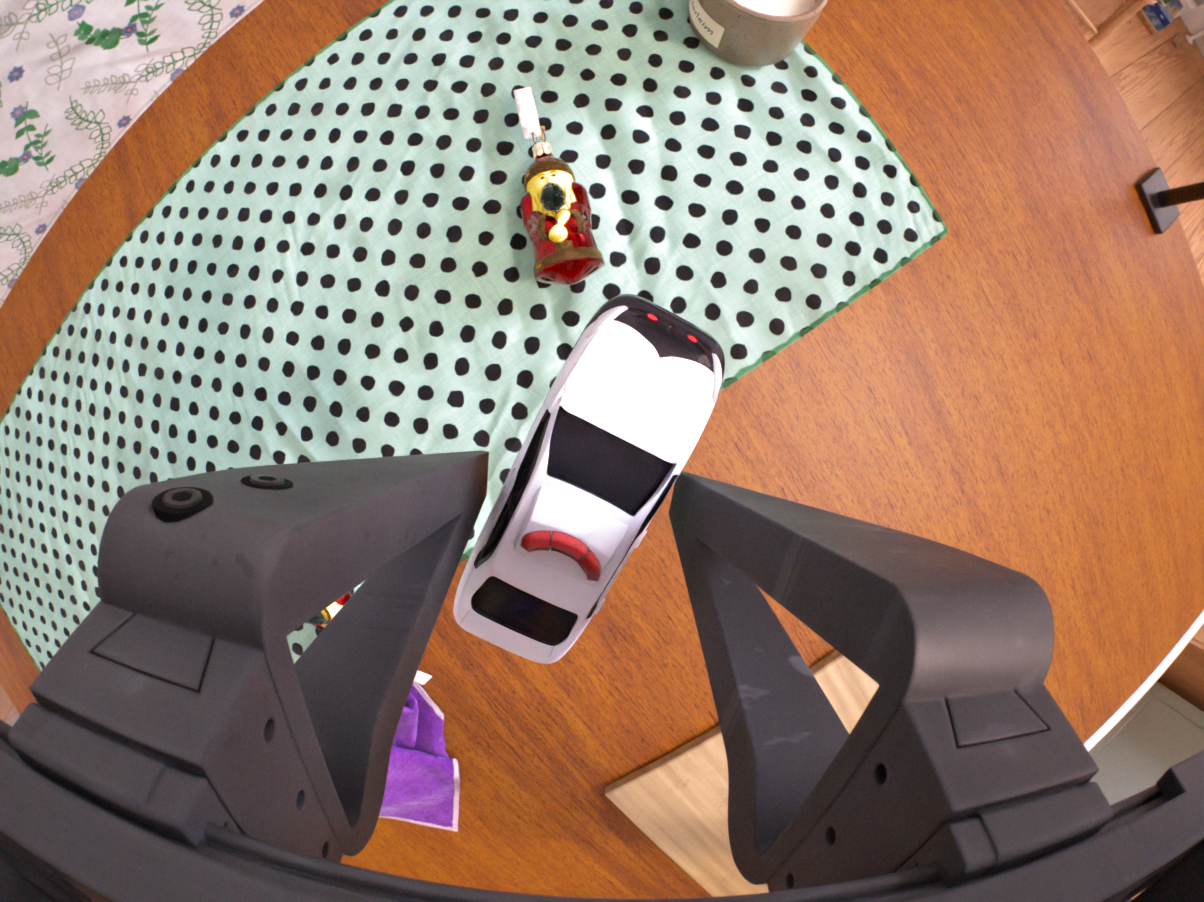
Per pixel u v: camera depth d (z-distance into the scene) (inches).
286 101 14.97
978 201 15.75
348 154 15.35
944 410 16.78
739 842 2.73
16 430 16.35
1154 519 17.59
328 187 15.50
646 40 14.95
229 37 14.43
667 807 18.19
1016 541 17.51
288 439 16.63
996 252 16.01
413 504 2.91
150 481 16.77
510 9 14.70
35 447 16.48
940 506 17.25
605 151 15.52
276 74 14.81
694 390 3.93
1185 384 16.72
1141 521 17.58
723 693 3.28
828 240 15.95
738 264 16.06
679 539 4.44
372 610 3.20
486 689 17.95
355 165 15.42
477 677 17.88
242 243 15.67
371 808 2.59
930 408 16.77
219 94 14.81
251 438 16.60
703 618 3.76
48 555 17.18
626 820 18.89
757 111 15.34
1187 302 16.17
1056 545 17.59
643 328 3.86
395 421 16.60
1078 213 15.73
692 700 18.10
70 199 15.03
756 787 2.68
